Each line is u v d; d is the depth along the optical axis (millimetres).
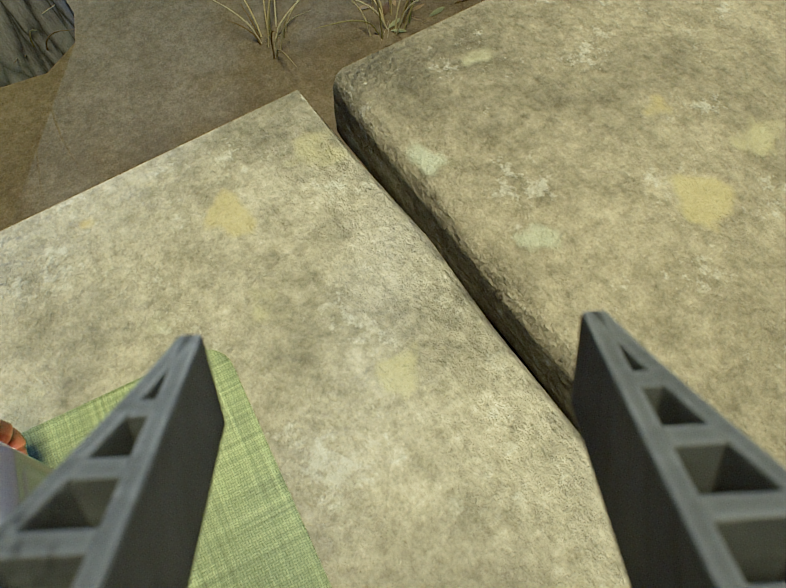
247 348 373
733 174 421
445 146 438
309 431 349
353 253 400
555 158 431
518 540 322
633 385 94
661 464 81
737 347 366
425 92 461
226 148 442
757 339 368
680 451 85
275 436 349
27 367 371
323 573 315
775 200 411
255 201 421
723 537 76
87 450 89
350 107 473
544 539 322
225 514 329
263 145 442
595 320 108
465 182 423
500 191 419
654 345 368
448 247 442
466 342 371
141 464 86
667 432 86
